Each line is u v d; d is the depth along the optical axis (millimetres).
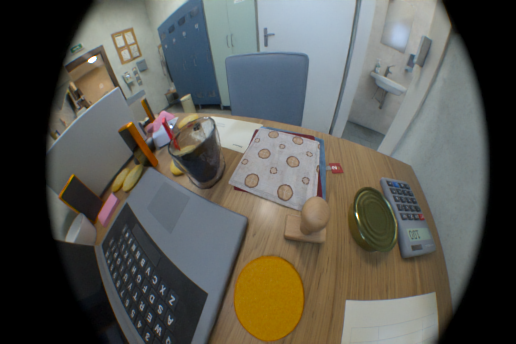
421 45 114
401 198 145
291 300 97
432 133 144
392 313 64
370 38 911
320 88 1120
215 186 208
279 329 79
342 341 65
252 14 971
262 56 406
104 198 179
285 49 999
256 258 129
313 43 860
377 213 130
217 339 75
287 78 421
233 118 359
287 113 514
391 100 1225
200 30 1204
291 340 77
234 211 178
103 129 162
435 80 113
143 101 357
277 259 125
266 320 85
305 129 305
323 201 108
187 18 1081
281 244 147
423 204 140
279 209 178
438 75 100
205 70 1666
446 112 96
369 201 142
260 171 219
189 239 134
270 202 186
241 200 190
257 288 106
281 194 189
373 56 1030
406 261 96
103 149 171
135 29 1193
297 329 84
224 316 93
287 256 137
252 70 453
